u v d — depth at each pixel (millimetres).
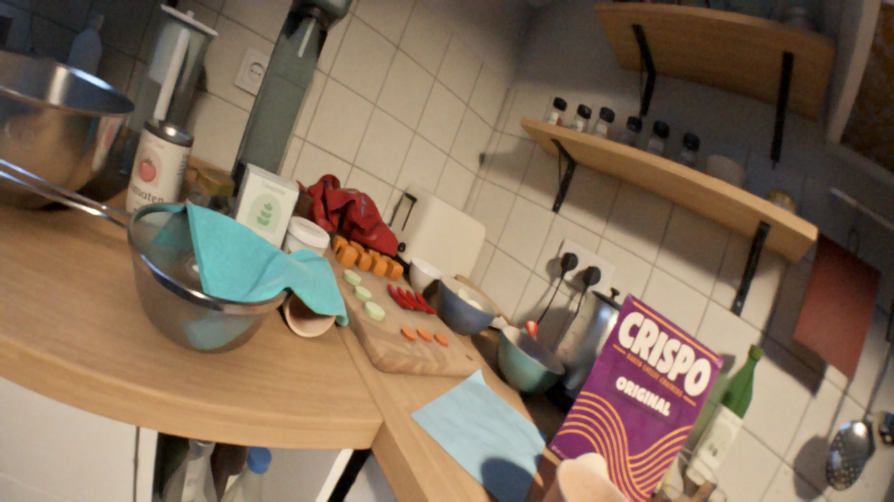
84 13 494
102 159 295
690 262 481
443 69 923
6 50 243
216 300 214
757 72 326
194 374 232
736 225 378
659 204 568
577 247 725
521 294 843
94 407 174
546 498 203
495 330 777
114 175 440
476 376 476
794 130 287
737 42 330
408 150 950
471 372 474
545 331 752
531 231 865
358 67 816
